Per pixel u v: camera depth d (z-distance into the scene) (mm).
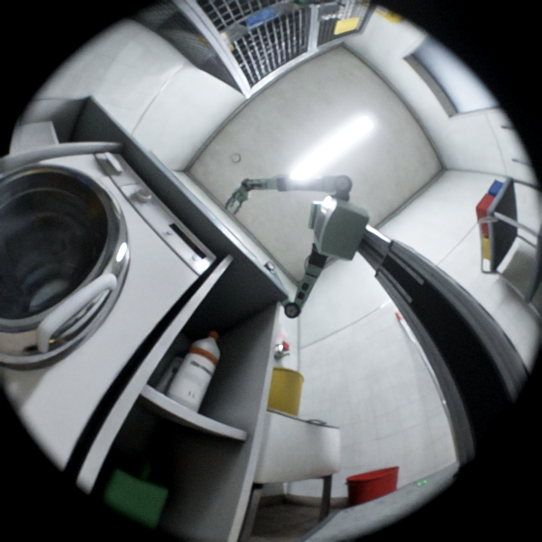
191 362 330
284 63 556
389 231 1727
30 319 55
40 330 54
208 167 2012
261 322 552
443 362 164
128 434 282
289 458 281
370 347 991
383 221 1956
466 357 114
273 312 545
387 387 669
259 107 1526
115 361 160
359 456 416
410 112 1052
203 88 880
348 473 350
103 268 186
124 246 241
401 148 1402
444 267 822
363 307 1331
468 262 621
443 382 141
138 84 427
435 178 1379
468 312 145
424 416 349
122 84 334
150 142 1061
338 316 1501
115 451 121
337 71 1037
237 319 678
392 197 1770
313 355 1357
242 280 580
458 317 165
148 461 127
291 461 274
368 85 1042
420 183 1545
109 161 322
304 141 1685
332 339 1341
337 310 1573
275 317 514
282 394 595
